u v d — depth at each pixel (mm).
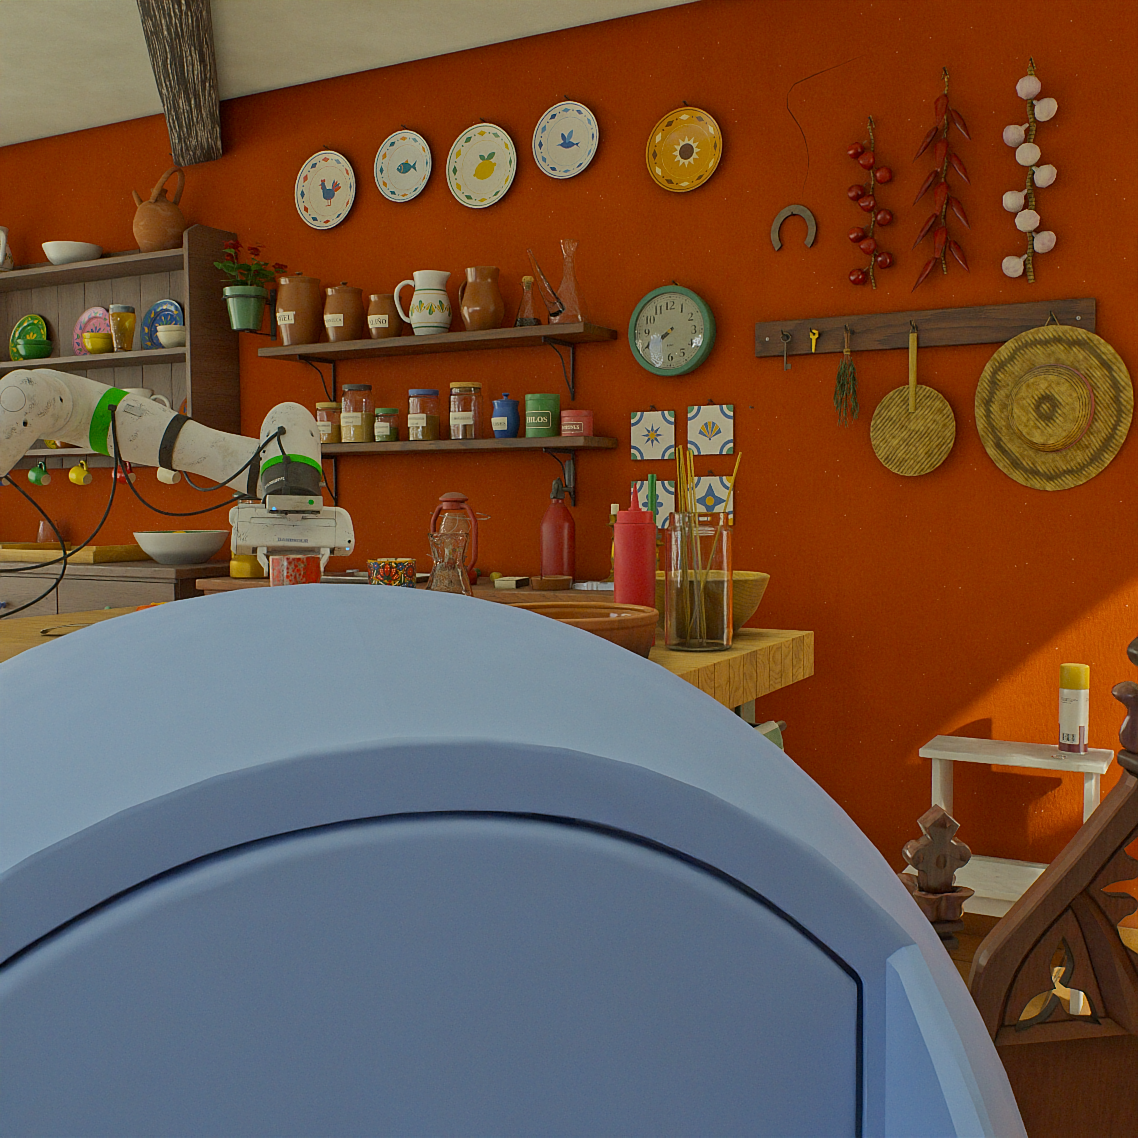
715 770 337
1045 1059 868
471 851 303
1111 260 2879
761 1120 334
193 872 283
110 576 3876
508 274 3651
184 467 2301
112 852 276
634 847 320
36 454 4345
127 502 4451
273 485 2108
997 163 2987
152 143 4304
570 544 3451
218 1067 285
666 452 3429
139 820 278
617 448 3510
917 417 3069
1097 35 2869
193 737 296
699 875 326
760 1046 333
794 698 3298
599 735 324
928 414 3056
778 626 3309
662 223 3410
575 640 383
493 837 305
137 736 298
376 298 3695
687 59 3351
